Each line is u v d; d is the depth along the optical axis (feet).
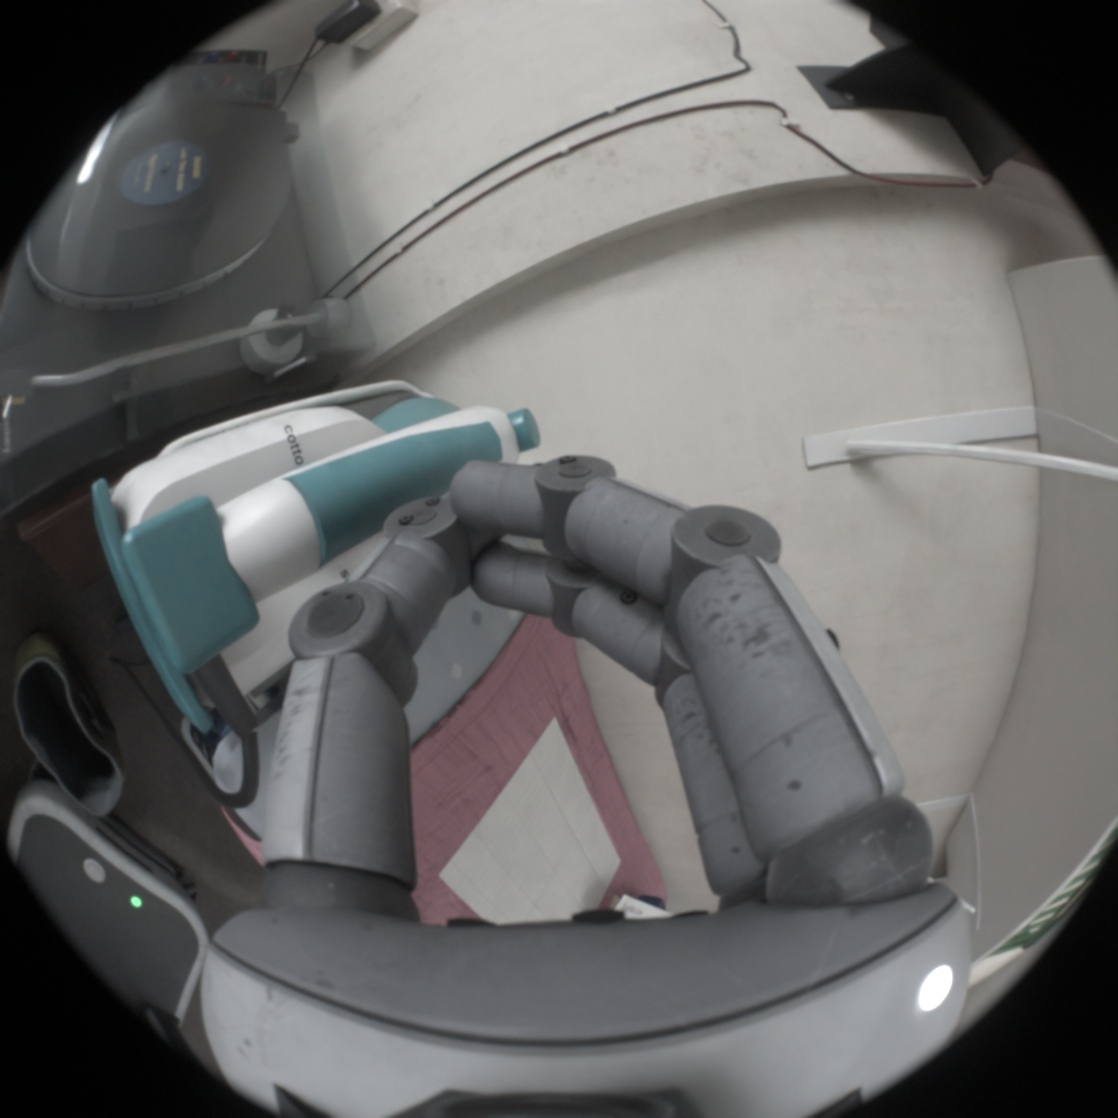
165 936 0.920
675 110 0.595
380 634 0.227
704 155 0.648
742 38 0.376
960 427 0.712
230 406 0.832
